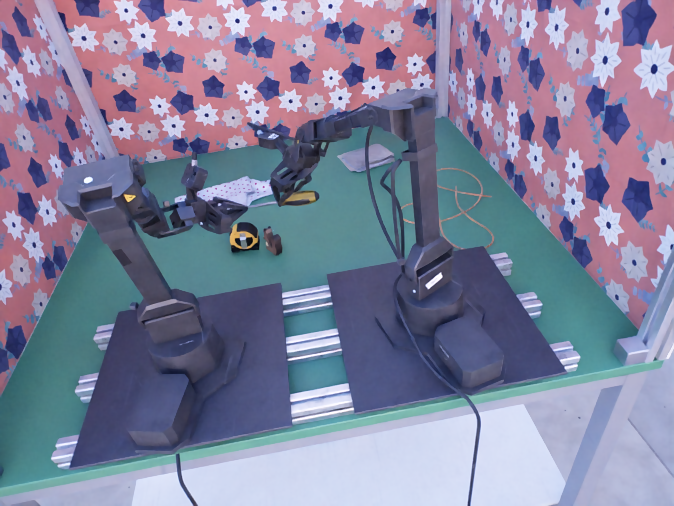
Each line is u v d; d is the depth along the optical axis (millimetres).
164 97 1695
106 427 848
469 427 1534
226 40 1612
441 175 1501
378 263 1194
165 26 1561
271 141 1077
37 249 1223
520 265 1127
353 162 1611
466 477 1410
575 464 1187
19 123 1243
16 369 1050
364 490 1415
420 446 1503
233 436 805
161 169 1773
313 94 1763
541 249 1164
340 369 947
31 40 1380
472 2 1437
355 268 1189
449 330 863
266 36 1622
